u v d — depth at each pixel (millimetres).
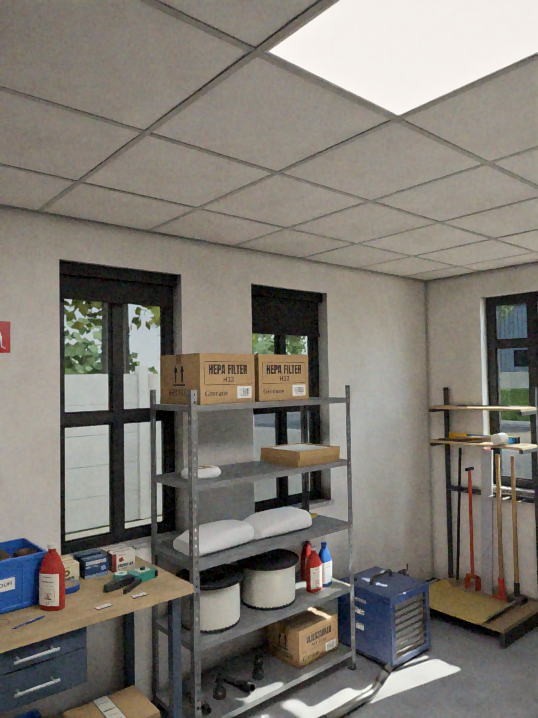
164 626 2978
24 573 2323
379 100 1695
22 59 1450
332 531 3408
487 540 4359
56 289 2792
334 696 3194
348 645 3729
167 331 3314
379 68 1519
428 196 2601
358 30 1351
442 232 3262
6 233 2647
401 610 3617
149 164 2157
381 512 4407
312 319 4078
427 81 1590
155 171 2228
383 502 4428
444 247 3650
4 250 2638
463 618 3875
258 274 3663
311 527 3426
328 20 1311
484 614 3928
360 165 2209
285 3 1252
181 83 1583
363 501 4270
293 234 3254
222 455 3421
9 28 1324
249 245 3506
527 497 4163
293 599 3272
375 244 3537
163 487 3281
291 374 3252
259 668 3180
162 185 2390
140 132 1882
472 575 4426
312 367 4119
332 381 4092
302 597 3339
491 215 2929
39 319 2732
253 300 3718
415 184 2445
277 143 1983
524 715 2986
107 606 2317
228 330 3486
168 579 2628
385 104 1721
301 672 3237
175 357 2988
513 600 4126
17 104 1683
